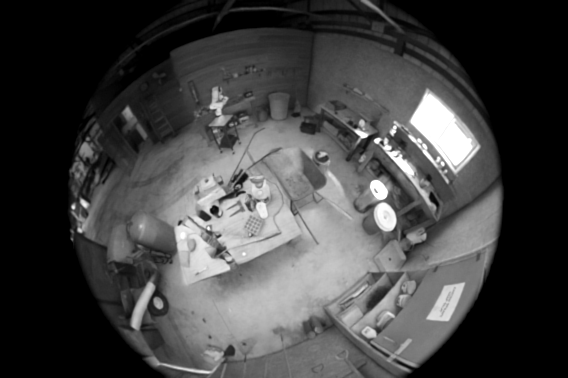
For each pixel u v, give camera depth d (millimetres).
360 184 2520
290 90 3293
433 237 1339
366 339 628
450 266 394
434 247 1128
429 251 1183
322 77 2717
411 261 1435
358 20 853
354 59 1657
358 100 2285
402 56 864
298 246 1963
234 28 2821
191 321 1207
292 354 949
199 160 2799
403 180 1694
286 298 1578
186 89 1888
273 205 1457
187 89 1903
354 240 1989
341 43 1561
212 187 1840
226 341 1123
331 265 1812
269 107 3509
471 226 512
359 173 2656
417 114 1323
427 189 1468
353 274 1720
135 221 1106
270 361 872
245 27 3006
